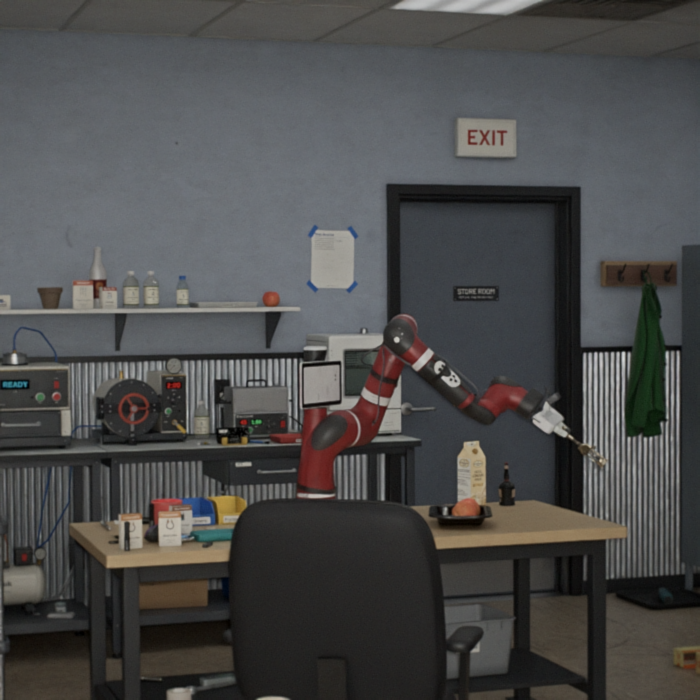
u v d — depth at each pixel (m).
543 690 6.457
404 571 3.938
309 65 7.936
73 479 7.513
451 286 8.320
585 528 5.607
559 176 8.368
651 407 8.329
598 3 6.997
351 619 3.993
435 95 8.144
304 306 7.968
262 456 7.245
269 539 3.987
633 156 8.495
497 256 8.393
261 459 7.724
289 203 7.928
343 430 5.736
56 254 7.588
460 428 8.361
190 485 7.802
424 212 8.261
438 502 8.336
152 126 7.708
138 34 7.666
